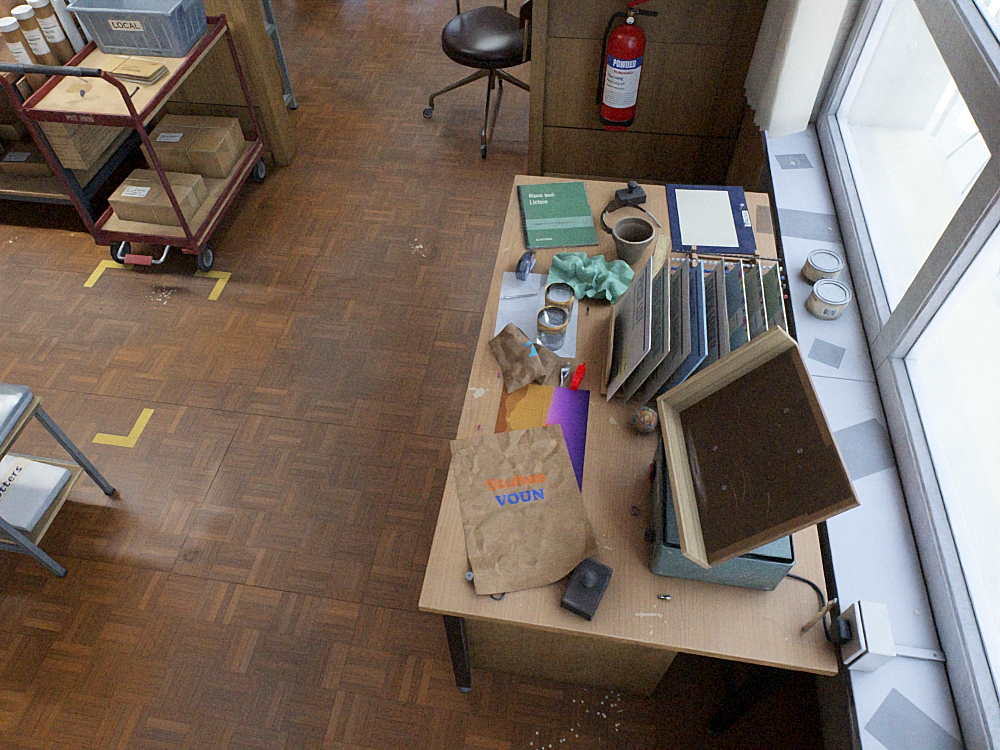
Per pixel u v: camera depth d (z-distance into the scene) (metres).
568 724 1.858
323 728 1.871
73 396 2.618
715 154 3.083
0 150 3.258
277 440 2.464
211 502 2.315
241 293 2.943
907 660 1.252
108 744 1.862
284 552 2.195
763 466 1.166
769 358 1.277
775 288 1.558
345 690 1.930
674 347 1.524
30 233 3.240
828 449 1.087
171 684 1.954
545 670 1.863
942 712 1.197
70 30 2.757
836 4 1.802
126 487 2.362
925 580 1.349
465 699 1.906
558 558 1.392
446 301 2.875
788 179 2.150
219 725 1.883
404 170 3.463
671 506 1.304
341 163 3.517
